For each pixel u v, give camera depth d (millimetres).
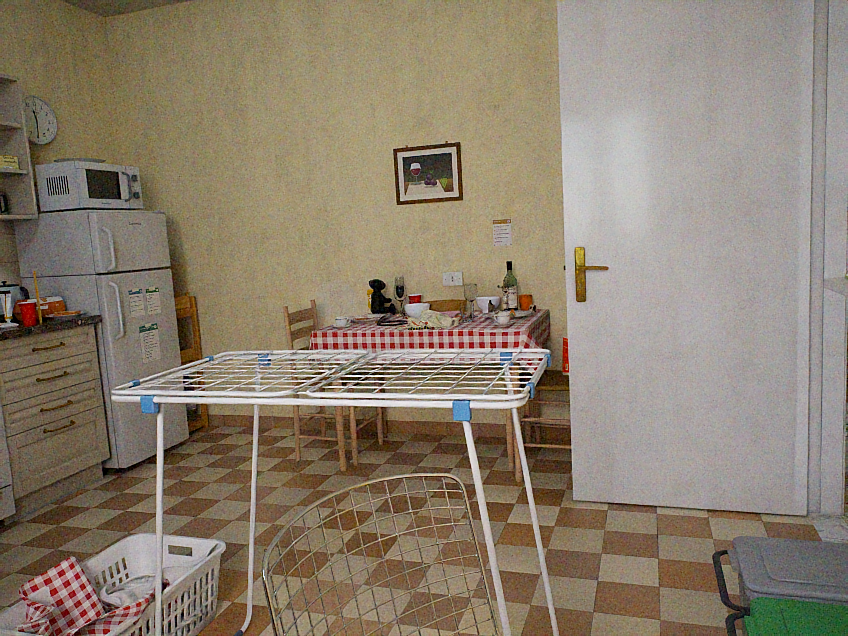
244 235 4352
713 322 2720
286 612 2250
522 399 1345
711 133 2627
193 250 4488
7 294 3324
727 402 2746
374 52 3916
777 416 2695
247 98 4210
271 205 4262
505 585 2337
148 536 2356
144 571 2358
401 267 4049
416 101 3879
